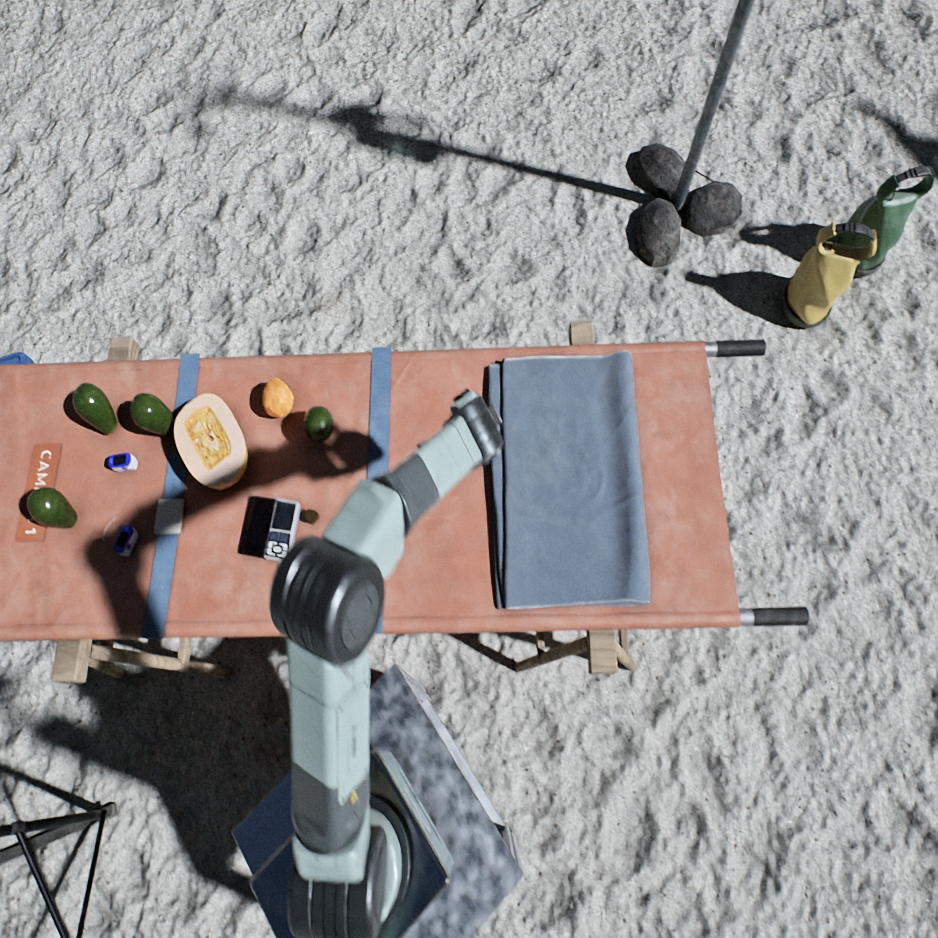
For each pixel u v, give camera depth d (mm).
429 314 2156
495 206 2273
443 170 2329
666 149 2221
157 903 1675
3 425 1505
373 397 1481
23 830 1413
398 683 1261
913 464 1935
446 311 2157
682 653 1803
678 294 2139
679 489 1393
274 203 2317
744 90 2379
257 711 1805
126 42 2581
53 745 1801
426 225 2262
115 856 1712
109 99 2496
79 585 1382
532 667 1685
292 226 2285
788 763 1709
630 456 1374
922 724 1724
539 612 1322
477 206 2276
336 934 778
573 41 2484
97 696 1835
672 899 1629
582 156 2321
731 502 1924
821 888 1622
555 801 1706
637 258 2185
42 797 1762
